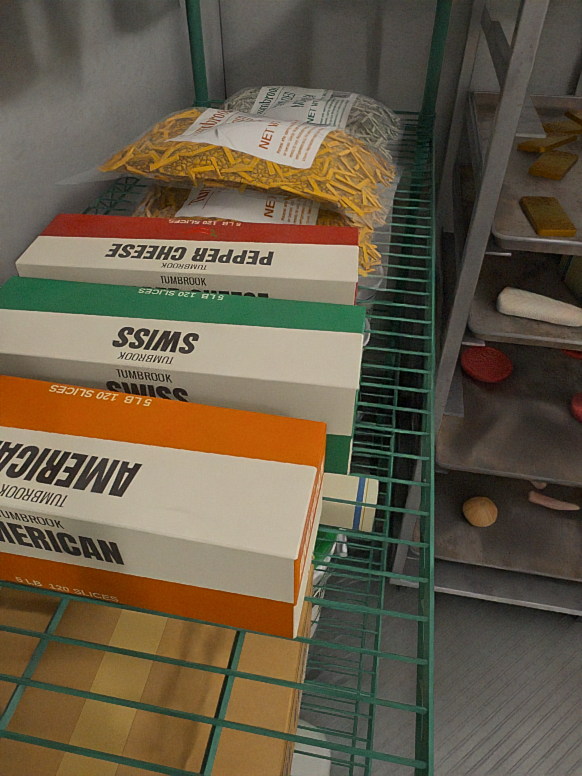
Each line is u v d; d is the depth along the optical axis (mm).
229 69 1314
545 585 1334
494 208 715
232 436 334
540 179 928
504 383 1242
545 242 729
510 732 1228
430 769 289
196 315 424
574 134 1027
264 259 485
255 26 1246
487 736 1222
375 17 1194
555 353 1319
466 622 1406
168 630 562
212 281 473
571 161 954
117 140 864
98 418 345
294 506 298
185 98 1110
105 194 797
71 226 528
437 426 984
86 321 418
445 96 1270
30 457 322
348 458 412
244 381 376
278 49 1268
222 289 477
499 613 1423
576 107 1189
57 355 389
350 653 1350
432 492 418
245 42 1270
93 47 767
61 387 365
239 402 390
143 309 430
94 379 396
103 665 537
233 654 334
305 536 305
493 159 676
